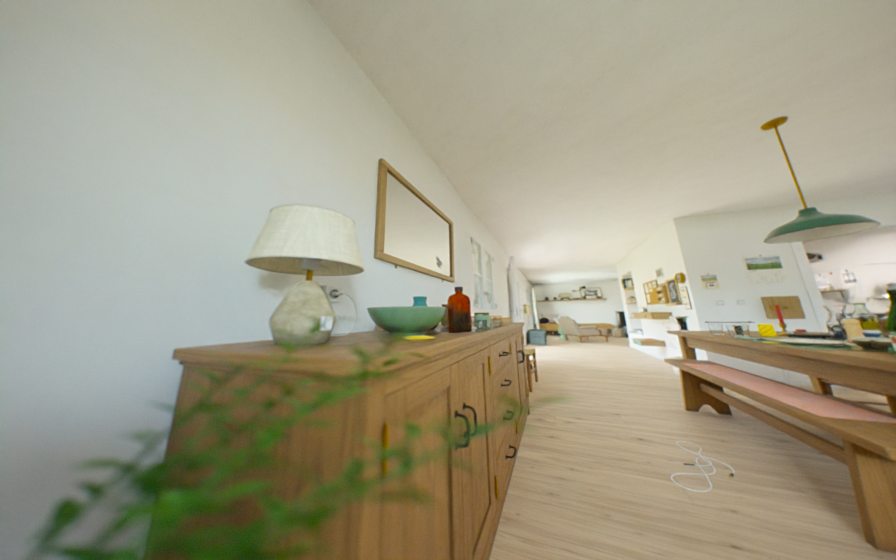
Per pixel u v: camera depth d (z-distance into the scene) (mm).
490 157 1909
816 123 1604
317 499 137
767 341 1335
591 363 3790
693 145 1800
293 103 847
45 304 395
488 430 169
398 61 1182
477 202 2666
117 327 457
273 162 761
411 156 1607
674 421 1724
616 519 908
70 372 409
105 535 130
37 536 115
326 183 942
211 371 480
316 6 970
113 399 445
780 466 1208
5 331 364
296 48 882
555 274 7503
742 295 2797
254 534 123
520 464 1249
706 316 2873
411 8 979
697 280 2968
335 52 1062
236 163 667
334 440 351
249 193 689
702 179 2260
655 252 3814
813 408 1006
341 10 983
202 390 197
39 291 391
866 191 2525
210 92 630
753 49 1148
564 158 1932
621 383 2681
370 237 1145
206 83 624
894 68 1246
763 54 1170
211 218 604
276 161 770
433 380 529
